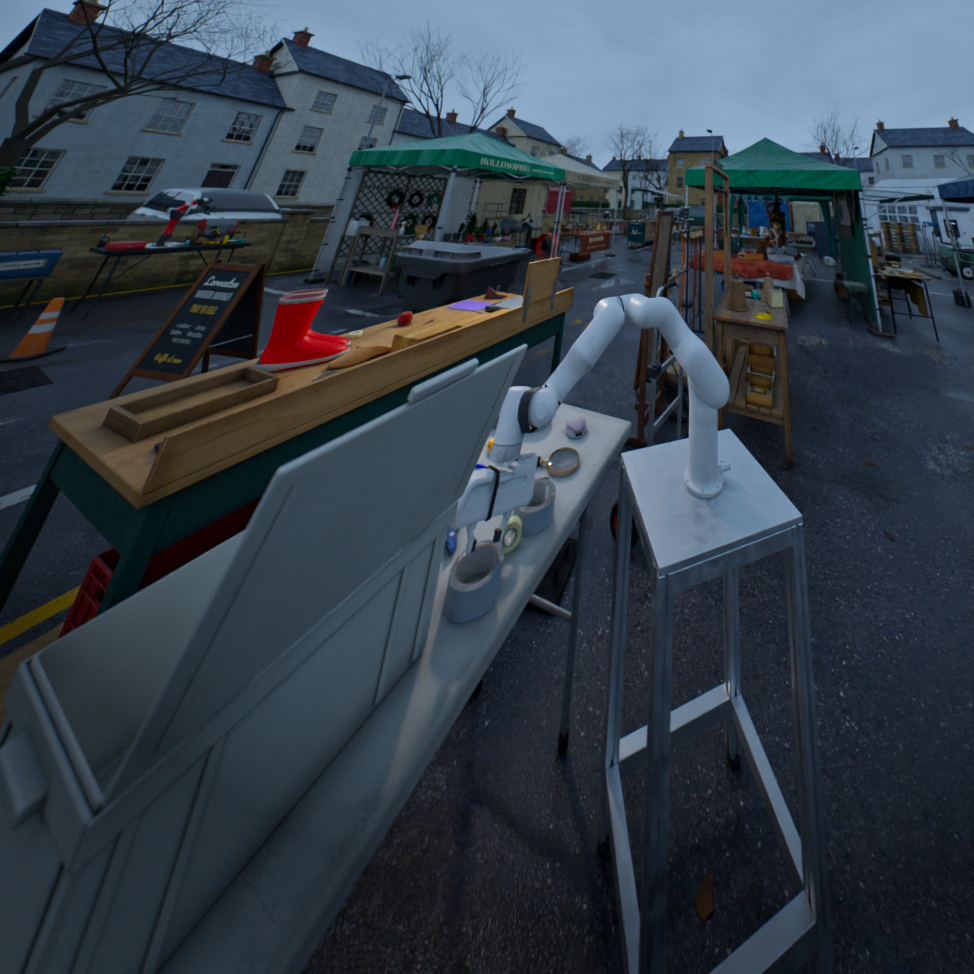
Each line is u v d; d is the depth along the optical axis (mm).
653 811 636
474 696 1057
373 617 540
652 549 787
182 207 4466
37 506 962
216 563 565
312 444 1074
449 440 598
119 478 820
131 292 4632
